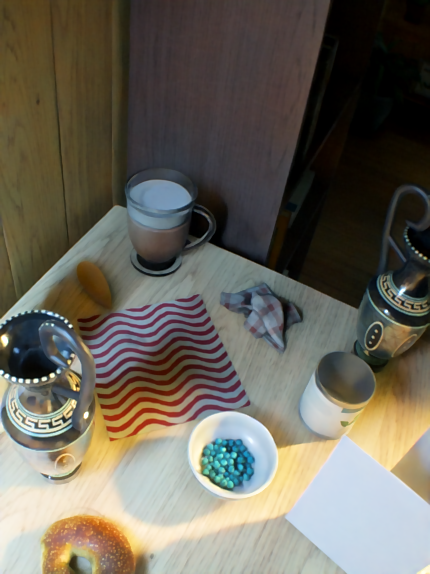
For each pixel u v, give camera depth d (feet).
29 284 2.484
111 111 2.489
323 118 3.365
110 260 2.464
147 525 1.672
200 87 2.236
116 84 2.406
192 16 2.014
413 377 2.121
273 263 3.690
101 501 1.716
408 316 1.784
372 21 3.528
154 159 2.659
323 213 6.909
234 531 1.673
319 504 1.506
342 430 1.865
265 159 2.318
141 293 2.337
